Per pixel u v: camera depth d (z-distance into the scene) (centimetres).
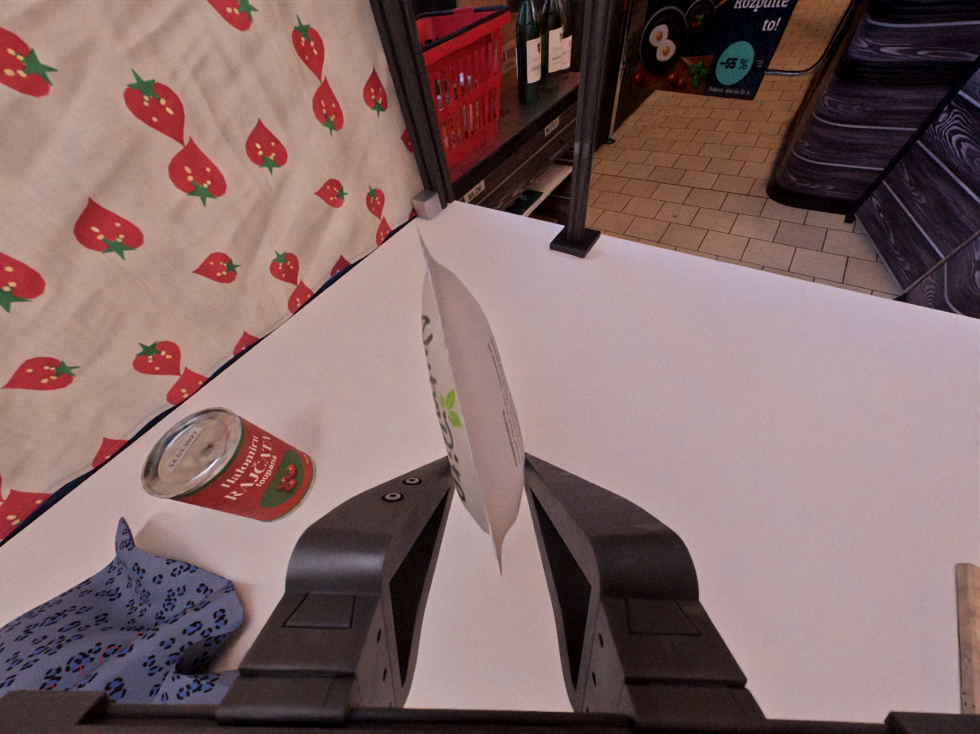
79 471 38.5
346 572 6.2
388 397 39.0
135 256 35.0
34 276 30.1
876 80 140.1
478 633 24.9
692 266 44.3
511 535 28.4
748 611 23.4
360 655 5.3
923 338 33.5
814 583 23.8
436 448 34.2
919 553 24.0
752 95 187.9
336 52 42.5
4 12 24.2
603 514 7.6
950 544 24.0
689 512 27.5
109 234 32.9
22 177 27.9
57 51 26.5
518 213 125.4
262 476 27.8
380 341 44.7
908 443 28.2
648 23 202.2
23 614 27.8
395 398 38.7
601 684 6.1
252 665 5.1
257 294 45.4
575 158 40.5
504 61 108.9
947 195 123.9
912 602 22.6
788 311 37.8
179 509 34.5
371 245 57.4
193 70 33.5
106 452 39.5
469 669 23.8
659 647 5.4
